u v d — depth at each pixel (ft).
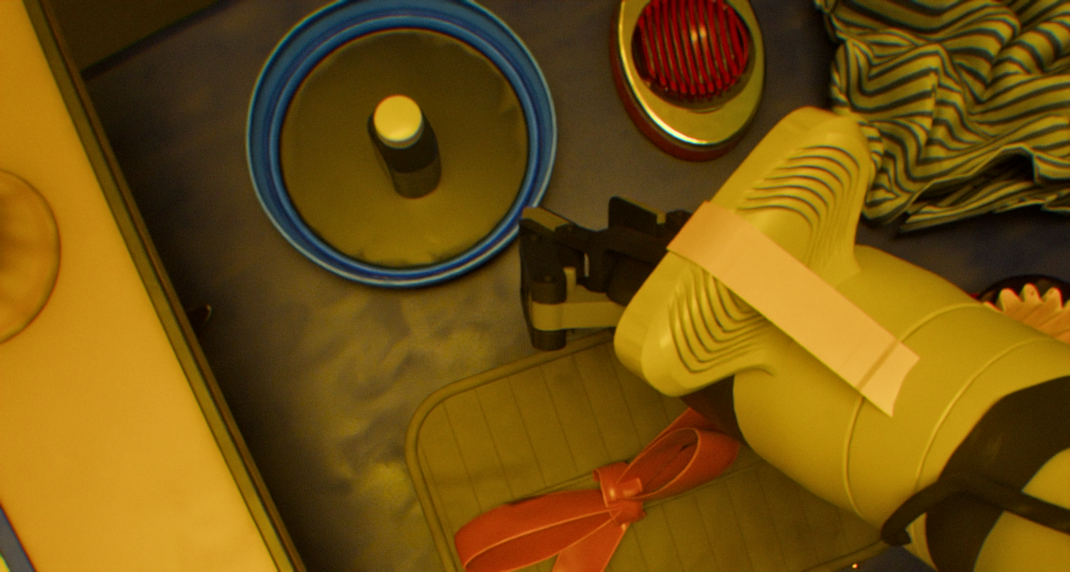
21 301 1.469
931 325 0.908
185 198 2.068
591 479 1.652
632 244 1.257
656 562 1.703
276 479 2.127
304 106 2.060
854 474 0.949
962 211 1.965
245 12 2.043
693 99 2.088
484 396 1.672
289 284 2.096
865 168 0.930
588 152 2.111
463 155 2.081
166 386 1.525
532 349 2.137
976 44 1.919
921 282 0.963
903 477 0.889
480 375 1.663
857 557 1.722
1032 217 2.178
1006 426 0.797
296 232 2.057
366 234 2.087
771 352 0.985
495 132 2.085
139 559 1.543
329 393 2.119
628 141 2.114
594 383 1.677
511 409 1.673
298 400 2.117
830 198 0.927
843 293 0.971
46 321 1.505
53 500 1.528
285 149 2.066
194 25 2.040
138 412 1.526
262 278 2.092
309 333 2.107
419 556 2.157
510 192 2.101
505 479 1.679
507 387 1.673
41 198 1.480
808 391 0.970
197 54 2.044
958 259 2.175
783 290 0.906
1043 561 0.747
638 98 2.019
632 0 2.000
